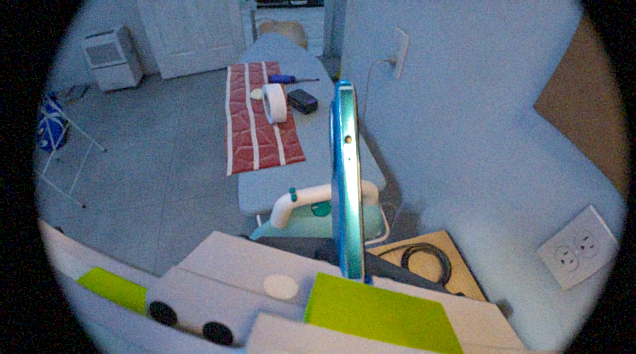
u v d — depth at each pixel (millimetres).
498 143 396
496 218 421
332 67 2972
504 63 358
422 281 93
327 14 2771
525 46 319
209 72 2739
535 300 354
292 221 507
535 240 350
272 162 678
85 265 58
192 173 1758
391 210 825
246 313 50
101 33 2034
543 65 301
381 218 534
